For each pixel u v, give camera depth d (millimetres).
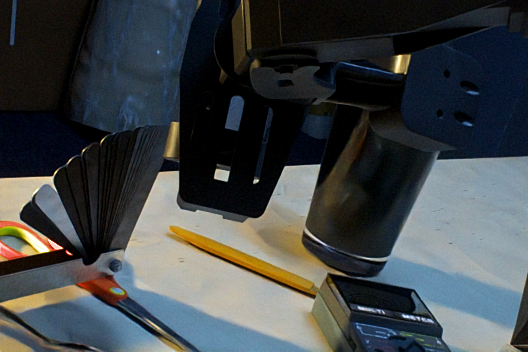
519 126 4357
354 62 646
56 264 767
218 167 688
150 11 3494
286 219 1032
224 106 655
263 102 658
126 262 863
